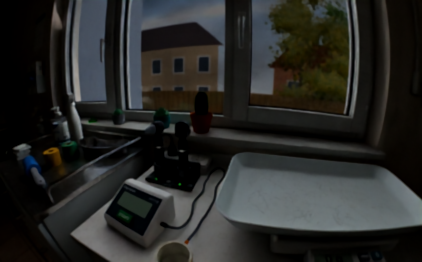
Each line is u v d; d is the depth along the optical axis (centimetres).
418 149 34.9
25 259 60.2
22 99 109.6
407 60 29.4
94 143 62.0
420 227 12.6
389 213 21.8
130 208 30.6
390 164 41.8
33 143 121.6
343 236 19.8
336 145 48.5
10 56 106.5
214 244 28.4
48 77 83.8
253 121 62.4
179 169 47.3
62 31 78.2
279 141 52.8
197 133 60.5
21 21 84.5
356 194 31.4
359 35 39.5
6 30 102.8
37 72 78.6
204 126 59.5
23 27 84.7
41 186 28.3
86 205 37.3
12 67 107.9
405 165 38.9
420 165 35.3
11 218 89.0
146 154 73.2
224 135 58.6
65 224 30.0
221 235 30.7
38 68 78.6
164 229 31.8
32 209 23.4
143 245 26.1
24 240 75.2
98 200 41.7
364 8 34.5
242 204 33.1
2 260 47.9
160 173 50.5
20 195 26.0
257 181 41.6
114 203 32.0
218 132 62.1
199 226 32.3
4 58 116.8
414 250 13.2
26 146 46.0
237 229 32.1
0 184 116.2
